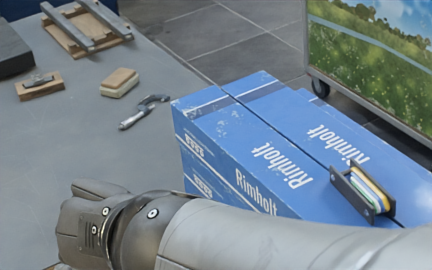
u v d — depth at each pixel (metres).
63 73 1.897
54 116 1.716
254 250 0.289
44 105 1.766
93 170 1.513
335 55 2.898
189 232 0.357
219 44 3.701
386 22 2.530
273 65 3.456
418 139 2.605
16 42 1.951
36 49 2.041
